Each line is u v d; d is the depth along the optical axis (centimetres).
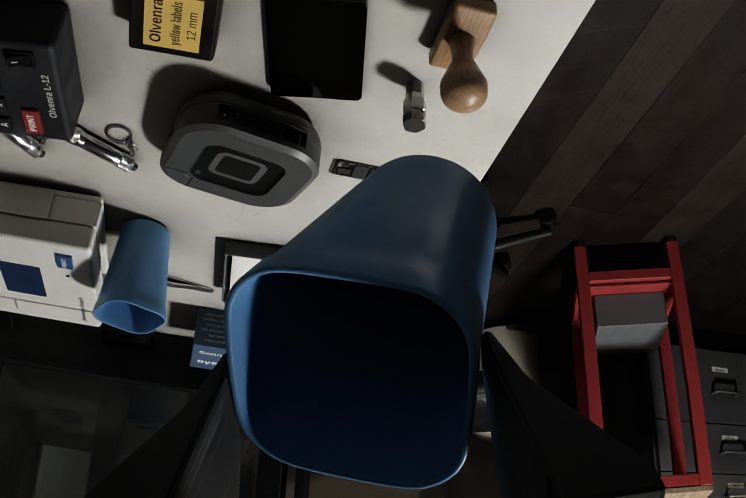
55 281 75.3
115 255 74.6
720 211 211.6
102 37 55.4
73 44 54.9
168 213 75.9
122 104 61.9
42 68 51.7
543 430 16.5
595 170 197.8
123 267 72.6
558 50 55.7
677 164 194.1
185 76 59.1
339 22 53.2
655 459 240.6
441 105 61.4
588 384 204.1
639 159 193.0
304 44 55.1
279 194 66.4
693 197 206.3
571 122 182.0
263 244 80.4
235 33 55.1
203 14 50.4
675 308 212.7
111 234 79.6
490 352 20.3
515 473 18.1
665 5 149.3
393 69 58.1
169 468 16.1
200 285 88.7
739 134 182.5
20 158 68.4
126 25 54.4
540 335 284.1
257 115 59.3
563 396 300.7
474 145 65.6
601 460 15.2
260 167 62.8
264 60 57.5
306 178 63.1
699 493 186.4
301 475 209.5
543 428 16.6
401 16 53.5
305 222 76.7
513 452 18.1
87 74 58.8
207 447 17.9
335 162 68.1
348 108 62.1
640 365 259.3
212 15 50.5
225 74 58.9
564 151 191.6
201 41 52.6
